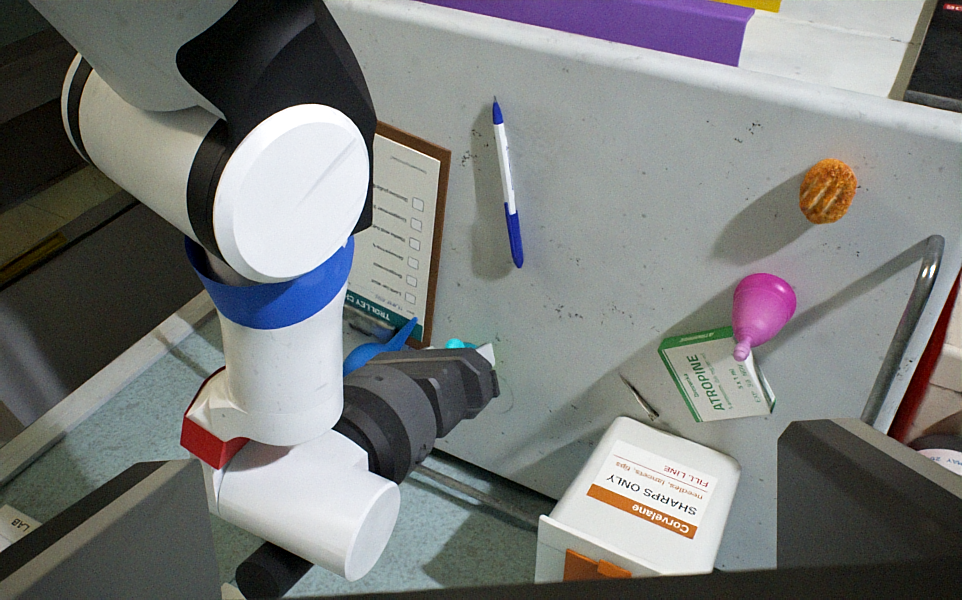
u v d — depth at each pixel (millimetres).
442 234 731
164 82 312
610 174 613
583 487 678
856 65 573
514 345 767
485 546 863
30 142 2274
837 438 88
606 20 591
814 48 595
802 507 90
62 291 1940
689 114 557
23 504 901
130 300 2048
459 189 692
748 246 592
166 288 2121
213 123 322
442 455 955
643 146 587
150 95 319
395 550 859
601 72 570
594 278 676
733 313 589
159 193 341
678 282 638
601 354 720
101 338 1978
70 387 1905
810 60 579
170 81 312
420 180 701
